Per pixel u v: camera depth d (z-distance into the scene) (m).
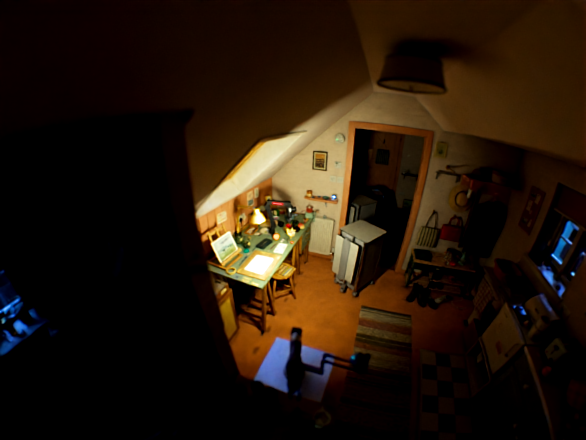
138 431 1.112
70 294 1.253
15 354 0.720
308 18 0.474
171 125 0.545
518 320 1.238
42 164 0.959
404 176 5.172
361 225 2.817
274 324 2.405
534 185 1.700
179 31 0.288
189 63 0.382
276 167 2.813
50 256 1.072
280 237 2.676
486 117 0.985
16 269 0.830
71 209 0.965
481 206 2.356
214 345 0.927
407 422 1.323
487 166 2.204
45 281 1.029
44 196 1.014
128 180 0.650
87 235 1.085
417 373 1.756
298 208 3.445
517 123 0.706
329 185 3.115
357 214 3.556
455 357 1.838
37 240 0.989
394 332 2.257
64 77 0.192
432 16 0.460
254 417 0.929
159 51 0.298
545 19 0.215
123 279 1.068
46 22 0.108
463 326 2.202
